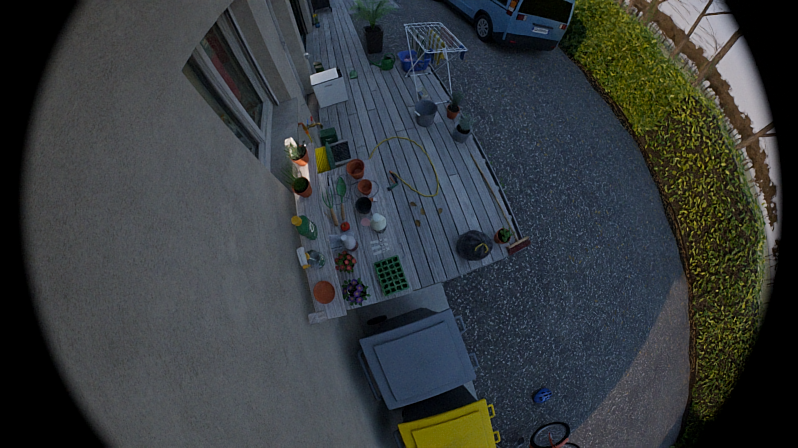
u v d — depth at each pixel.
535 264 2.183
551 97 3.198
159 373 0.152
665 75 1.742
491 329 1.948
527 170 2.609
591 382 1.564
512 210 2.410
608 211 2.418
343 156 2.582
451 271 2.167
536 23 2.732
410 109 2.910
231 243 0.545
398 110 2.900
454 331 1.116
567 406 1.485
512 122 2.897
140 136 0.237
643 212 2.417
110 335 0.092
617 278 2.058
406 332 1.116
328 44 3.616
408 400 0.960
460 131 2.563
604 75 3.377
